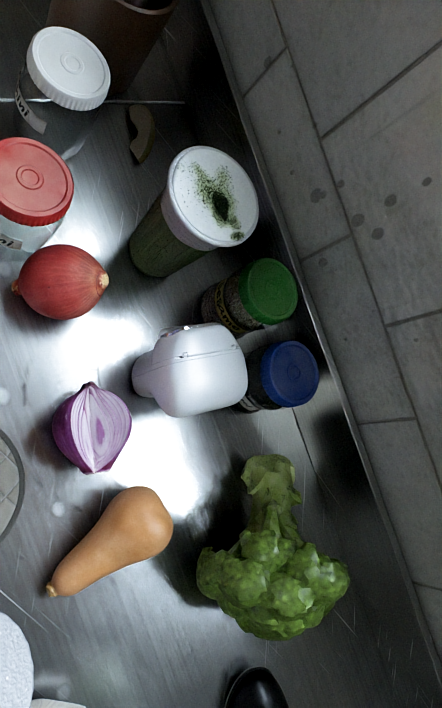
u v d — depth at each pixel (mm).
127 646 452
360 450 543
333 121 457
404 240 435
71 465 454
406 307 454
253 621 429
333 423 561
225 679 500
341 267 502
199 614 497
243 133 538
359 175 452
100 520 428
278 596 410
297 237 539
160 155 571
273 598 412
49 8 486
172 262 481
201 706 481
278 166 530
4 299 447
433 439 474
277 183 539
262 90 516
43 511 433
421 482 501
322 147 478
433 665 548
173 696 468
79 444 410
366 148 438
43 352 458
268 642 535
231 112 543
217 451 543
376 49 404
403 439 503
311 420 591
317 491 613
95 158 524
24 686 53
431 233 413
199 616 497
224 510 535
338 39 428
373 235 459
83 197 508
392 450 520
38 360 454
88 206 509
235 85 536
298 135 495
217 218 415
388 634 595
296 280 540
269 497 496
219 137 572
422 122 391
